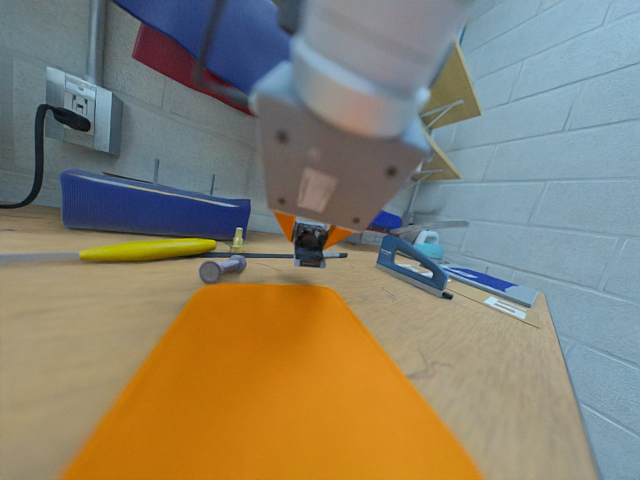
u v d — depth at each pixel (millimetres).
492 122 806
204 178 433
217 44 215
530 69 719
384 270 393
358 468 66
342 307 187
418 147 81
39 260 141
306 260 193
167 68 220
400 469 69
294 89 73
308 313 161
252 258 281
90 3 273
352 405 89
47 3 261
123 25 308
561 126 634
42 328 92
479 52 884
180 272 185
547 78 676
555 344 218
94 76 291
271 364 102
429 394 108
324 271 299
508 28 795
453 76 637
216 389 82
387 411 90
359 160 90
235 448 64
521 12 763
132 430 62
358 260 449
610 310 514
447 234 909
